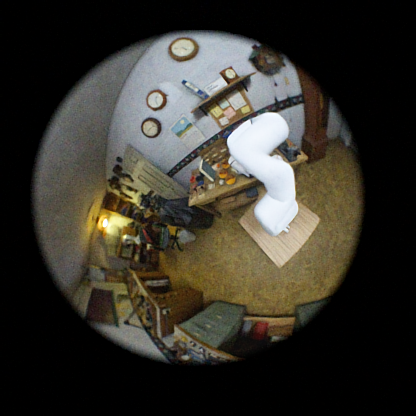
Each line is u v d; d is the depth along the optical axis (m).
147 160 1.162
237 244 1.180
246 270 0.901
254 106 0.534
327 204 0.405
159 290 1.409
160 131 0.849
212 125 0.815
